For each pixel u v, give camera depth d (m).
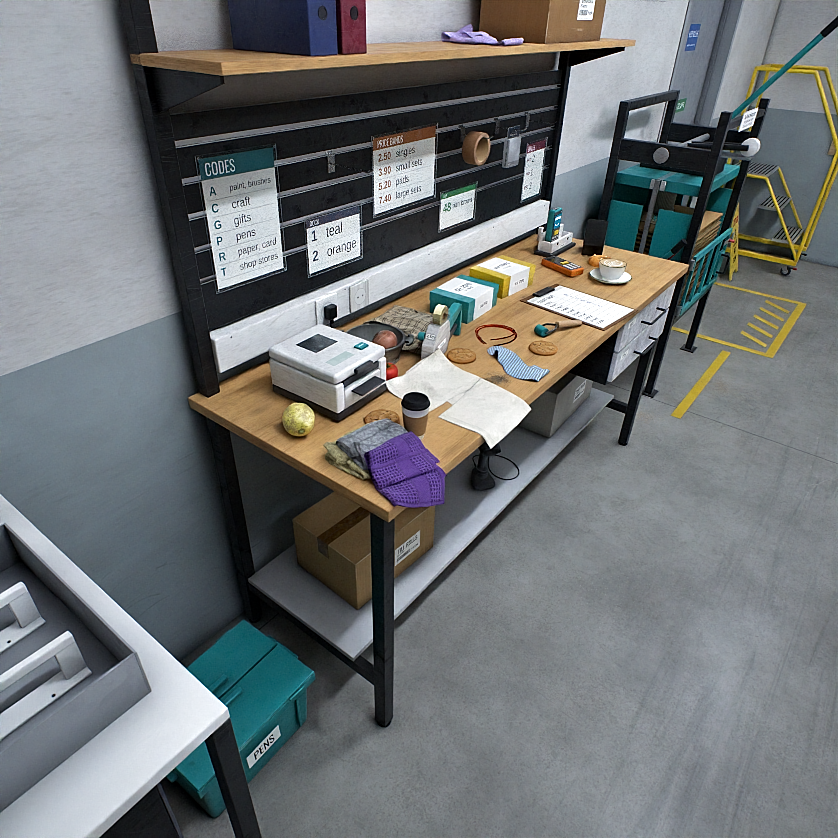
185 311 1.447
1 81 1.040
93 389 1.376
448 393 1.604
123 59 1.178
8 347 1.203
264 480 1.950
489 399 1.585
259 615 2.074
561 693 1.885
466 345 1.845
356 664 1.719
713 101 4.251
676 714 1.837
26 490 1.338
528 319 2.009
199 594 1.903
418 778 1.669
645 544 2.420
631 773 1.692
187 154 1.301
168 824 0.878
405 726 1.788
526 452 2.525
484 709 1.837
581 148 2.876
